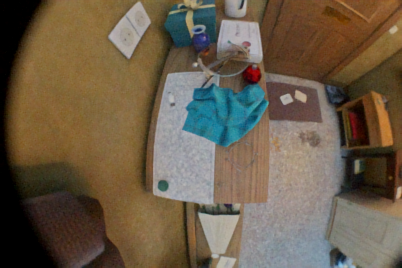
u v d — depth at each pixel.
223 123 0.315
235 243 0.564
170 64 0.384
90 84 0.132
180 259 0.433
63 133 0.083
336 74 1.103
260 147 0.319
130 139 0.266
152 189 0.289
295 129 1.201
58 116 0.073
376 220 0.350
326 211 0.965
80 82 0.109
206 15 0.286
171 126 0.328
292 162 1.123
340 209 0.825
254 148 0.319
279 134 1.190
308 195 1.032
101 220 0.075
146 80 0.320
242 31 0.379
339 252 0.681
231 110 0.308
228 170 0.306
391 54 0.418
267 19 0.656
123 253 0.134
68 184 0.078
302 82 1.338
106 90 0.176
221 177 0.302
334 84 1.298
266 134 0.327
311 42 0.790
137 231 0.219
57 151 0.069
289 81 1.335
